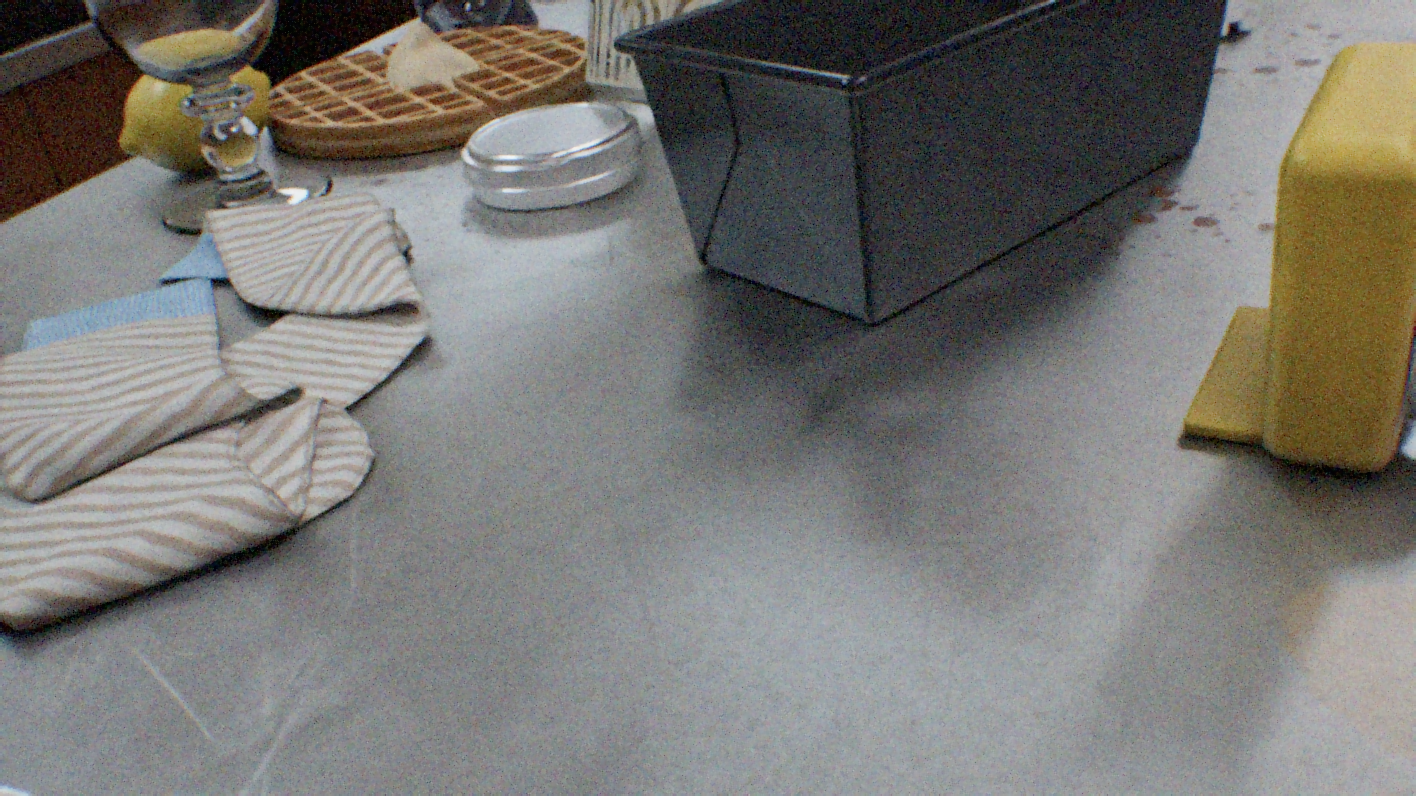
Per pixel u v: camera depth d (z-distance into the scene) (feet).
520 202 1.795
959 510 1.066
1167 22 1.521
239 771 0.907
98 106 6.371
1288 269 0.979
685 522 1.101
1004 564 0.998
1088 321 1.319
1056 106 1.433
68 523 1.178
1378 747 0.798
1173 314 1.309
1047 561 0.994
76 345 1.478
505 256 1.669
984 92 1.336
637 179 1.858
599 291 1.536
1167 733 0.829
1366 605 0.908
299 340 1.501
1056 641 0.916
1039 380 1.230
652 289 1.522
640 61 1.430
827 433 1.196
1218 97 1.847
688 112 1.415
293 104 2.247
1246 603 0.925
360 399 1.373
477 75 2.278
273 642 1.029
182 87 2.053
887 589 0.989
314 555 1.128
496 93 2.146
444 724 0.922
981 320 1.350
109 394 1.360
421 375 1.404
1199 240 1.450
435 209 1.856
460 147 2.096
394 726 0.926
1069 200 1.525
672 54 1.360
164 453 1.236
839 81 1.193
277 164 2.143
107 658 1.038
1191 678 0.868
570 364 1.382
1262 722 0.827
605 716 0.908
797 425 1.215
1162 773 0.801
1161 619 0.922
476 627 1.013
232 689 0.985
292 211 1.824
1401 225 0.925
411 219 1.833
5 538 1.193
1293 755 0.801
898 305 1.377
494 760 0.884
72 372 1.393
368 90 2.257
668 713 0.902
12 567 1.137
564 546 1.093
